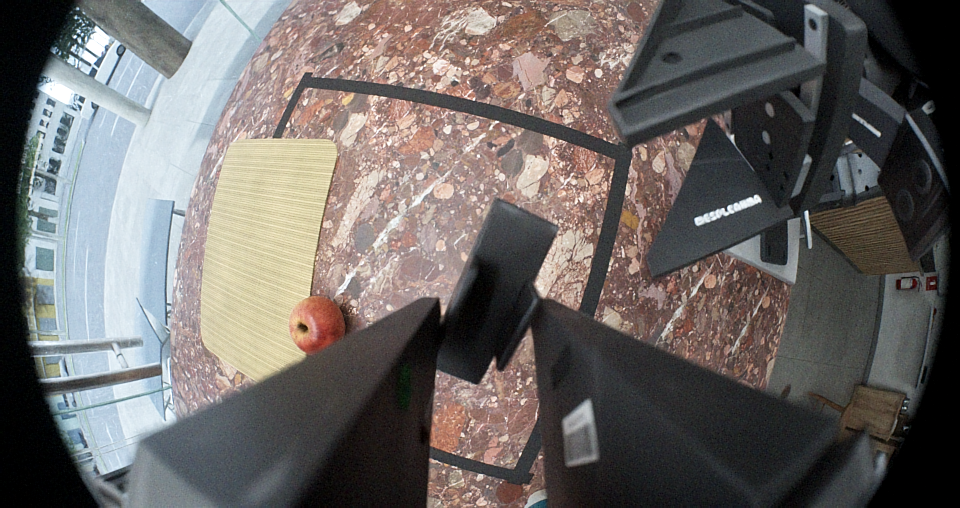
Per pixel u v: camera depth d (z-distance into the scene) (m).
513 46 0.363
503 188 0.338
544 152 0.341
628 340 0.052
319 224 0.340
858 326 0.944
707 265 0.314
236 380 0.320
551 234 0.100
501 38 0.366
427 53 0.368
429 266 0.330
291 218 0.343
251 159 0.360
